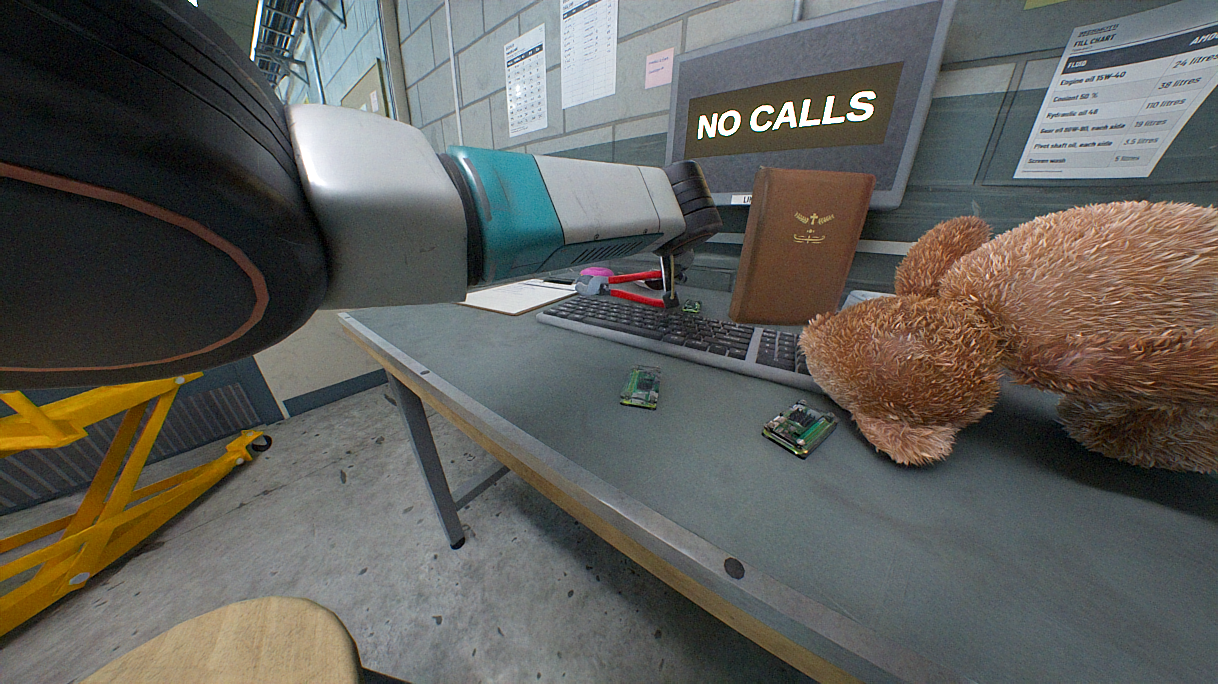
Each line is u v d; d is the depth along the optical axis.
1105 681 0.081
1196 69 0.293
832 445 0.204
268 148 0.070
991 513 0.145
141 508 0.631
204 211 0.054
